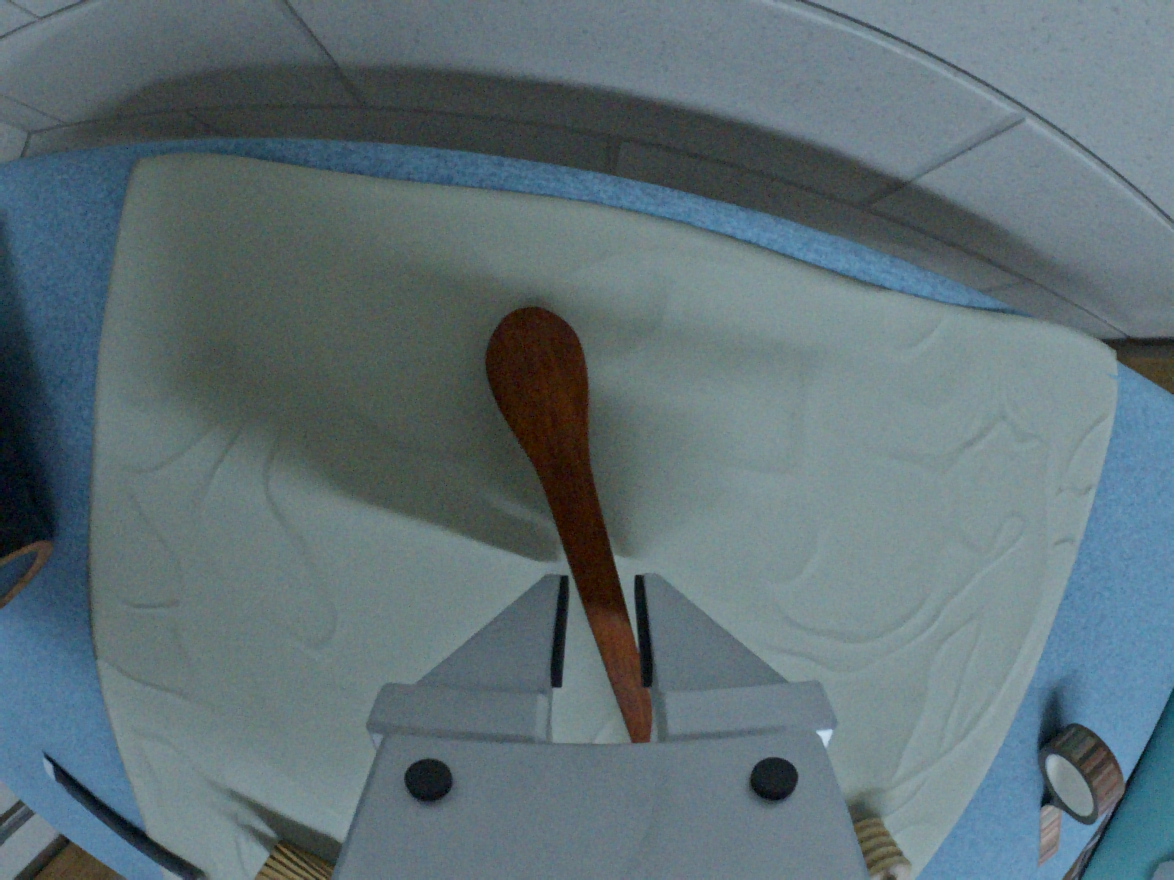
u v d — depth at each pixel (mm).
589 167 458
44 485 138
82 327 132
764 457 135
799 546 138
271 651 142
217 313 132
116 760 151
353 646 141
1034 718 146
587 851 51
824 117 275
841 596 139
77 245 129
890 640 141
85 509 139
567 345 122
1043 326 130
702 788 59
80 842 161
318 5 230
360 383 134
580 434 118
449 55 290
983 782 149
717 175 412
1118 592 141
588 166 456
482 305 132
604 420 134
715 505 136
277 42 270
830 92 246
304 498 137
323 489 137
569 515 117
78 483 138
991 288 451
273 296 131
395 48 283
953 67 181
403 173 129
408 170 129
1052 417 133
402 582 139
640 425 134
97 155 127
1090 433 134
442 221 129
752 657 94
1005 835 154
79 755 152
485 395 134
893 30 175
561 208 129
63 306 132
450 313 132
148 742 148
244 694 144
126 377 133
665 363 133
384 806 56
